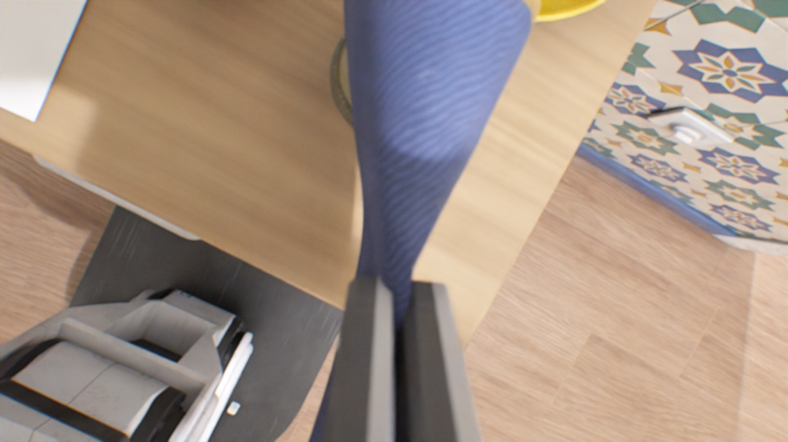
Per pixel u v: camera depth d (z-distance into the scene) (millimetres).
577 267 1152
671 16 498
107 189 280
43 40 268
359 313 92
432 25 94
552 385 1173
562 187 1131
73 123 274
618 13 297
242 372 931
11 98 269
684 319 1189
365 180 115
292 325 931
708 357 1204
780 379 1228
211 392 526
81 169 277
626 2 297
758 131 624
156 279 900
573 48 297
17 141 273
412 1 95
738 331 1205
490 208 301
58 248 1041
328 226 293
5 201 1023
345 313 95
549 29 294
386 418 68
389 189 98
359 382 74
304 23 281
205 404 510
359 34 111
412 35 95
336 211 292
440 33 94
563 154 302
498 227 302
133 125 277
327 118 287
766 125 600
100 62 273
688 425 1216
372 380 75
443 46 94
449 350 84
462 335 306
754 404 1227
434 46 94
